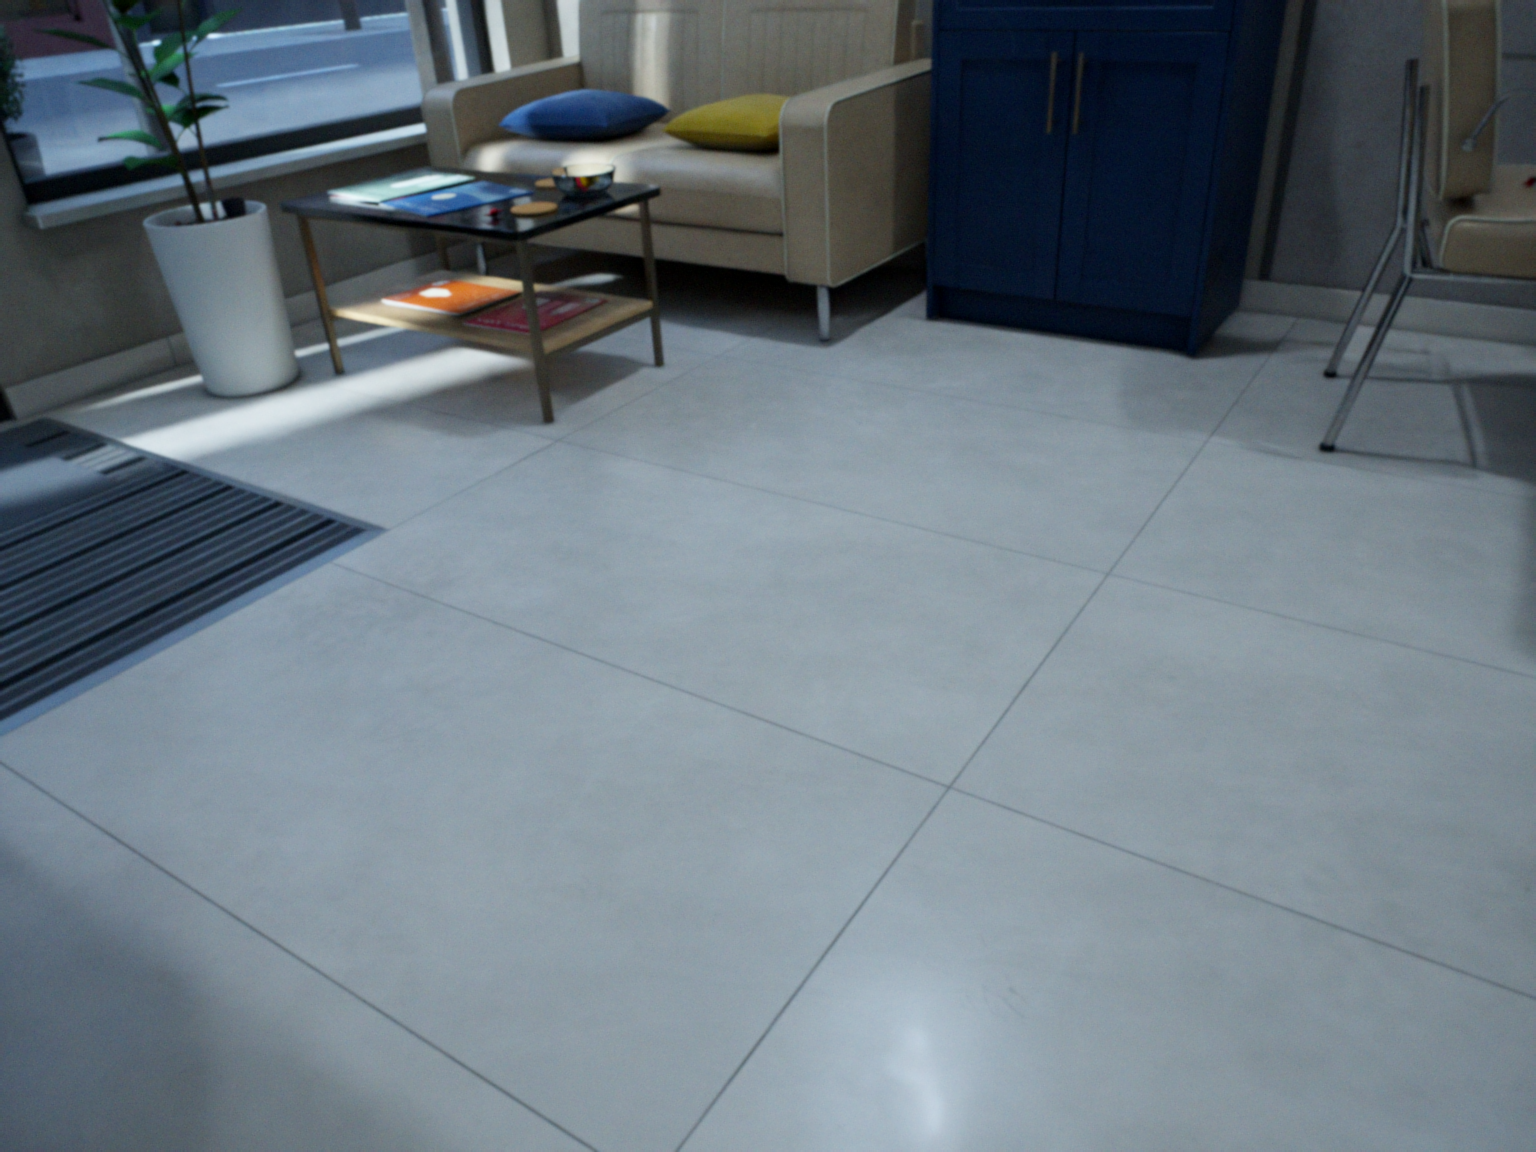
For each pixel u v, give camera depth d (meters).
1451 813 1.311
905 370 2.684
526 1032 1.112
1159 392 2.487
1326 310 2.844
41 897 1.303
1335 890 1.218
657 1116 1.026
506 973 1.176
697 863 1.302
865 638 1.693
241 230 2.576
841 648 1.673
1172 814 1.334
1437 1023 1.068
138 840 1.381
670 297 3.314
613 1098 1.044
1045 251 2.731
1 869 1.347
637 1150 0.998
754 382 2.663
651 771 1.449
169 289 2.635
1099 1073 1.041
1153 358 2.675
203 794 1.451
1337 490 2.037
